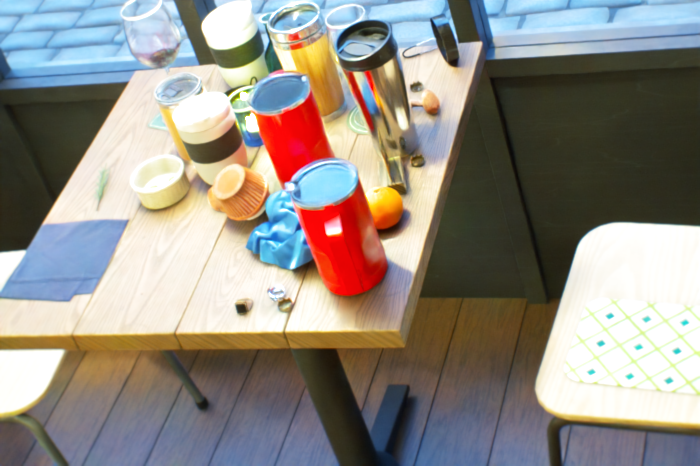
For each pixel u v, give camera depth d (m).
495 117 2.440
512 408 2.508
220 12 2.172
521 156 2.502
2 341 1.865
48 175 2.877
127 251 1.936
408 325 1.702
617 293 2.047
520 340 2.641
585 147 2.449
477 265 2.708
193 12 2.473
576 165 2.481
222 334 1.748
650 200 2.486
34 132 2.806
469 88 2.047
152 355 2.881
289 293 1.773
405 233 1.810
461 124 1.992
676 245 2.096
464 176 2.570
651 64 2.281
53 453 2.235
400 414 2.522
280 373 2.738
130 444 2.687
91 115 2.731
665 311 1.989
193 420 2.695
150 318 1.805
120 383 2.836
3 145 2.856
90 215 2.031
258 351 2.806
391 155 1.940
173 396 2.765
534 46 2.359
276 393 2.696
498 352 2.631
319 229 1.674
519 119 2.449
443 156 1.924
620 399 1.882
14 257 2.519
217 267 1.855
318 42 1.986
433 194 1.861
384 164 1.907
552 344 1.997
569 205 2.546
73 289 1.894
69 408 2.816
